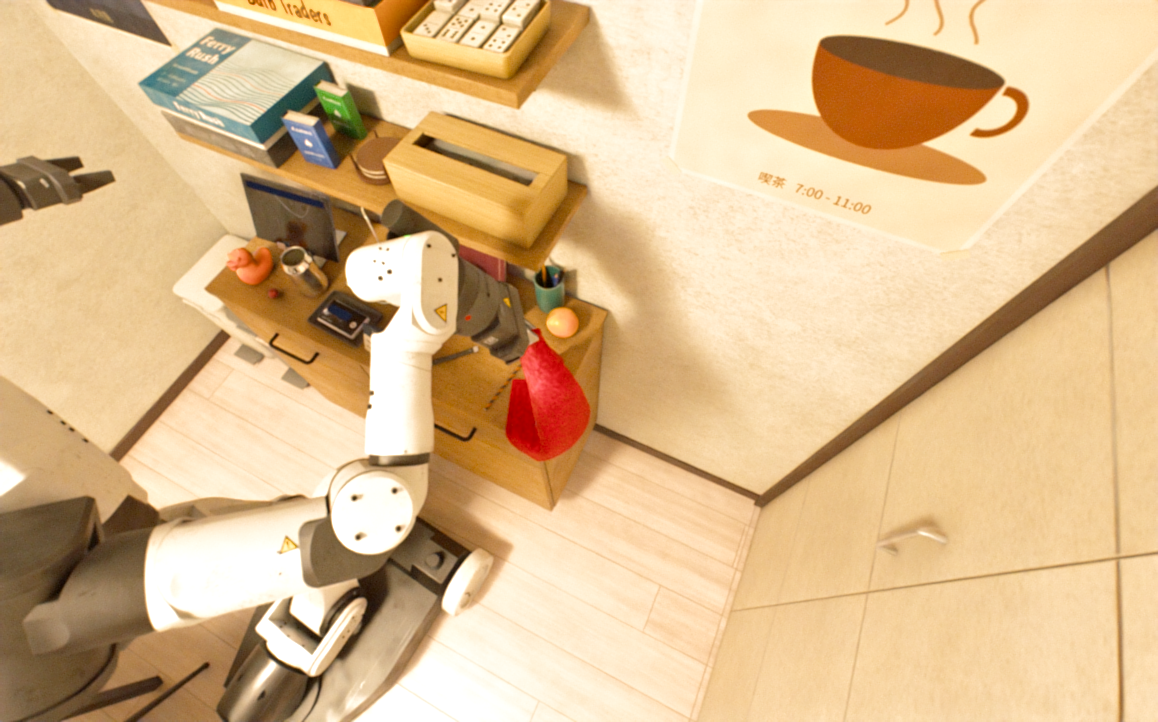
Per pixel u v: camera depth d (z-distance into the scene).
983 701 0.500
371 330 1.072
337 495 0.481
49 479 0.477
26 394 0.588
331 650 1.282
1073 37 0.452
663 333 1.154
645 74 0.666
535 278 1.095
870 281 0.775
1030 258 0.634
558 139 0.825
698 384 1.270
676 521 1.703
